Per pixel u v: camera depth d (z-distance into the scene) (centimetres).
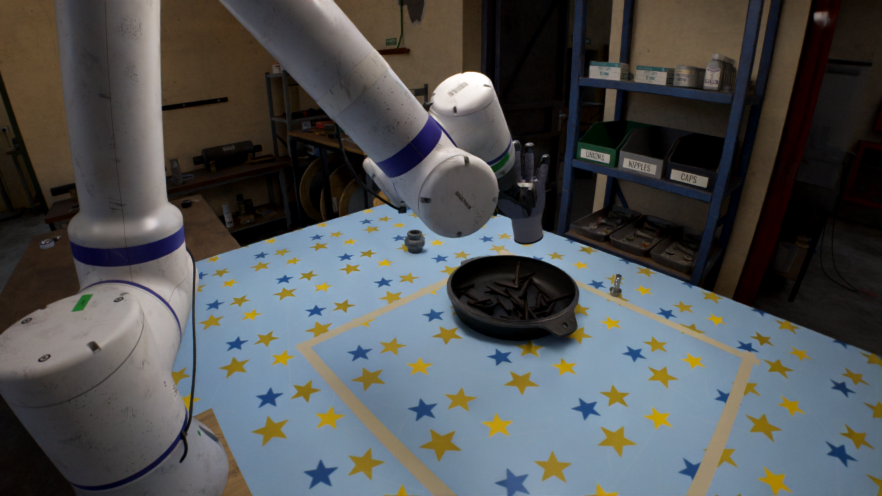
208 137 311.2
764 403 59.8
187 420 44.2
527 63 260.8
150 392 37.2
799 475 46.6
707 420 57.9
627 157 127.3
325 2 34.4
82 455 32.0
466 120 56.2
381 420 61.0
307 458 53.6
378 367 72.7
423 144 43.1
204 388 64.9
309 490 48.8
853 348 70.6
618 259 112.4
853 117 362.3
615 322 84.5
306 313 88.2
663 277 102.3
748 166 129.3
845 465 46.9
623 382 67.6
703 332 79.5
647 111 155.4
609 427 58.5
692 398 62.6
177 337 47.7
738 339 76.5
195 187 272.5
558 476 51.1
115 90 38.2
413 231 117.2
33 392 27.9
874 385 60.5
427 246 120.7
